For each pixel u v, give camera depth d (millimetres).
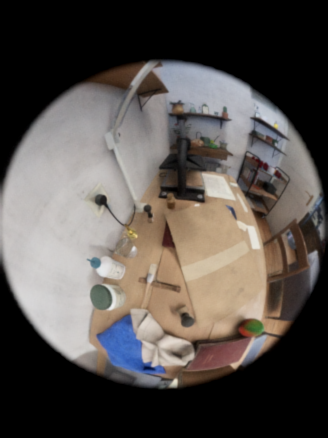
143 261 289
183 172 322
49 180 81
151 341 108
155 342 105
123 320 156
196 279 229
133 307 200
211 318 147
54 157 70
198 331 131
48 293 60
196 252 271
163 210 408
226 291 186
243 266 213
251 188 839
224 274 218
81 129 92
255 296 138
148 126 388
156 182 564
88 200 202
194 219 336
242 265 216
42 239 82
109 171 260
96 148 173
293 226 171
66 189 134
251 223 300
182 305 193
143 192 540
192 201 419
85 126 96
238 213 343
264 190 803
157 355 73
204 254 267
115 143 186
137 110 232
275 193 678
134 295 224
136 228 371
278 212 711
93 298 149
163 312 187
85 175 177
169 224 333
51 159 65
